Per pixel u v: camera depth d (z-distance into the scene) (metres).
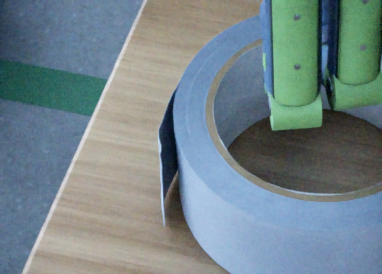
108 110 0.479
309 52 0.343
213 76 0.428
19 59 1.709
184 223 0.439
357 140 0.462
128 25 1.746
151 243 0.434
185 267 0.426
